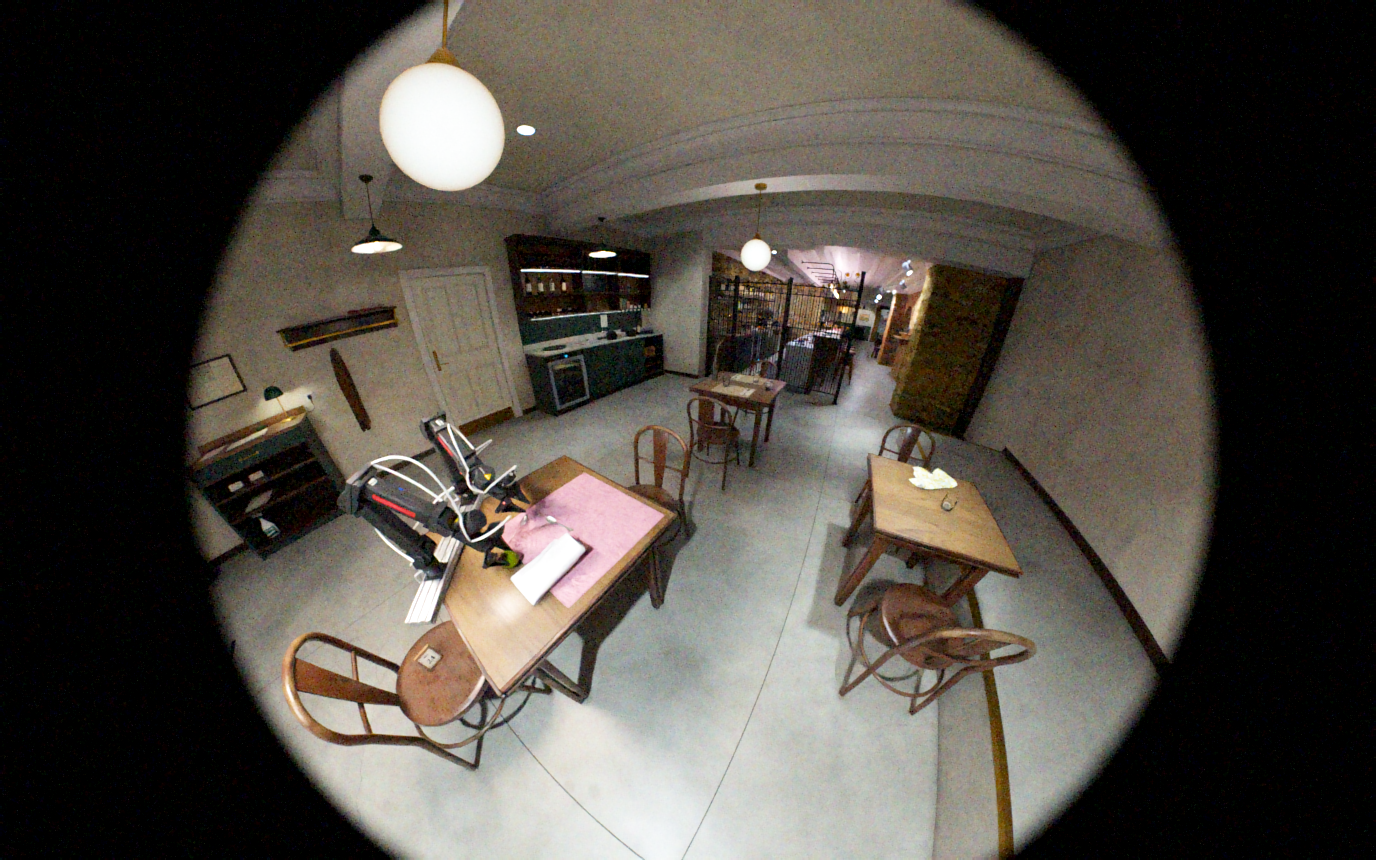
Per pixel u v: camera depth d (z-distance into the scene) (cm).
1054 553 109.4
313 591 93.8
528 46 63.9
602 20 58.2
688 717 89.5
